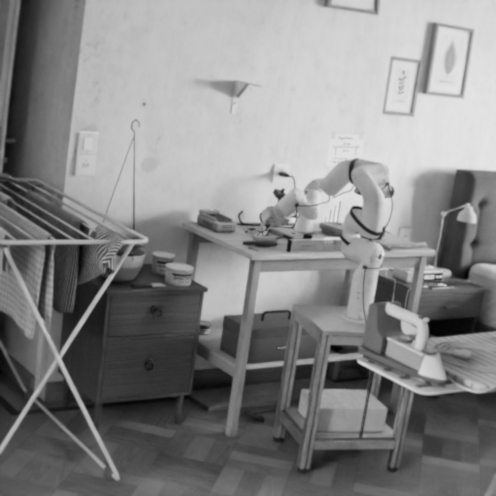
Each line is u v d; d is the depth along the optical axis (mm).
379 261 4249
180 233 4765
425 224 5678
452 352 2909
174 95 4565
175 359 4452
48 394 4582
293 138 4971
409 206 5579
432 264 5786
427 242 5721
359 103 5133
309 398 4199
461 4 5423
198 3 4510
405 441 4726
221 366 4563
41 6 4520
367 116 5181
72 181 4406
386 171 4238
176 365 4463
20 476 3869
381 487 4218
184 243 4790
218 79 4665
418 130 5478
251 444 4476
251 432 4603
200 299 4443
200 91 4631
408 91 5345
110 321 4231
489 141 5791
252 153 4866
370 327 2848
